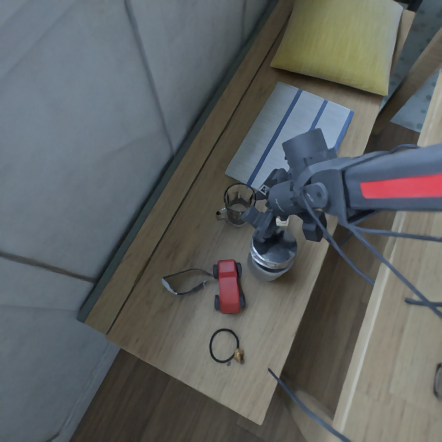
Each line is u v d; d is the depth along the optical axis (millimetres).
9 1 228
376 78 735
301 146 411
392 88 1378
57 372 666
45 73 326
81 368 788
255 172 706
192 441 915
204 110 776
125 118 498
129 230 703
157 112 589
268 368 568
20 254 406
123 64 436
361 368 310
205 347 583
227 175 708
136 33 431
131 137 540
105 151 486
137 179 632
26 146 343
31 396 605
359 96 792
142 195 688
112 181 544
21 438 646
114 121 474
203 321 600
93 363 857
